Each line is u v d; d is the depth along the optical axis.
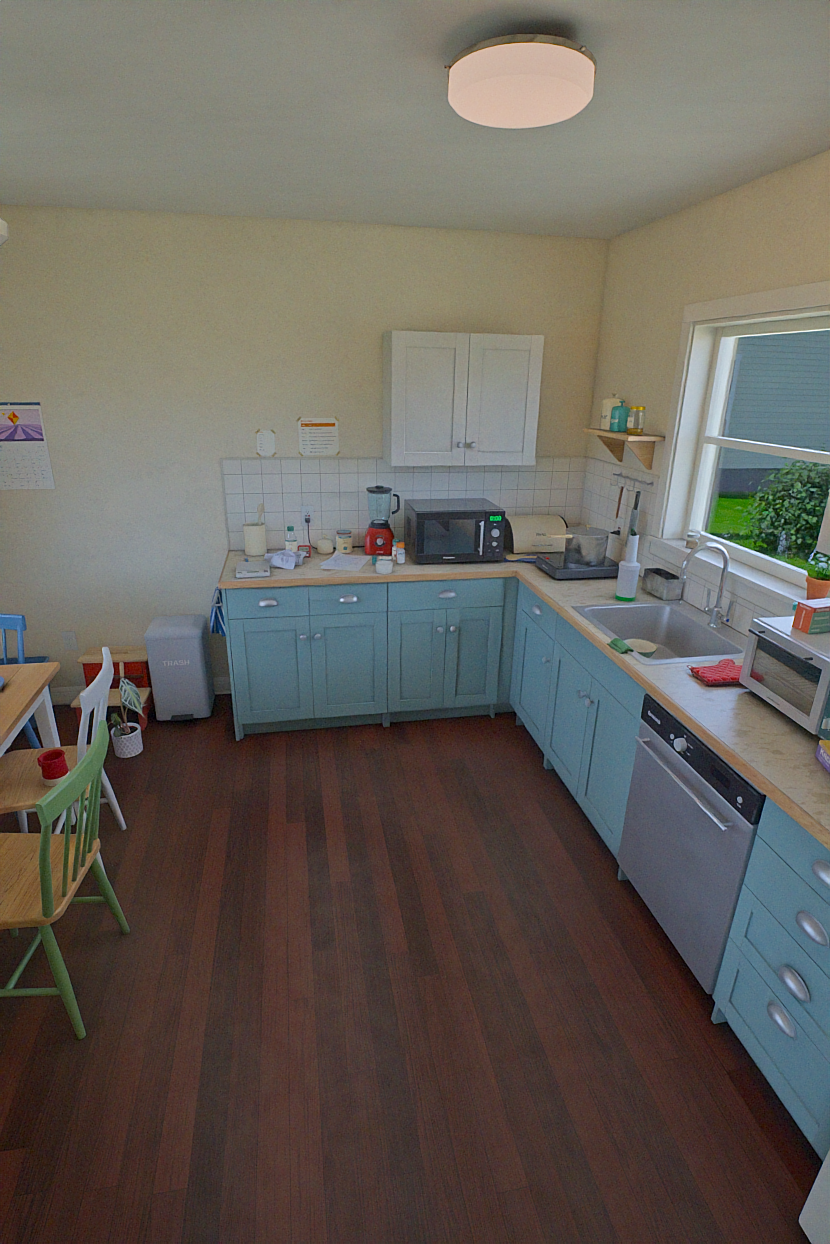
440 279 3.362
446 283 3.374
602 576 3.246
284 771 3.177
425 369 3.214
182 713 3.602
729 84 1.615
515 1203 1.508
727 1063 1.833
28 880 1.860
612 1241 1.439
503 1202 1.509
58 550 3.479
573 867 2.582
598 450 3.713
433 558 3.425
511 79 1.388
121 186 2.613
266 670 3.330
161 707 3.565
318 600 3.240
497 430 3.394
